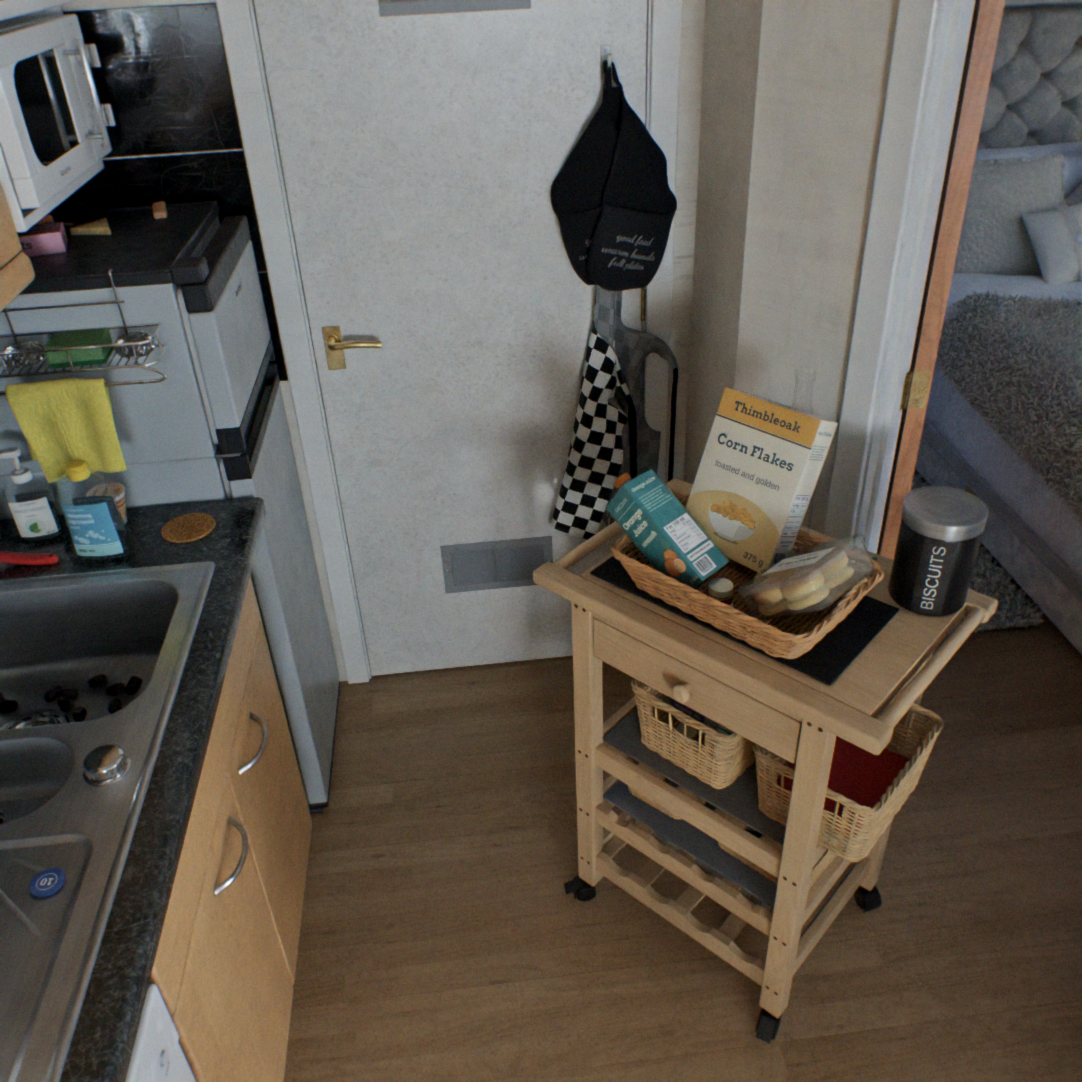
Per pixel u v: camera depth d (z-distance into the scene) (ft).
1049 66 11.289
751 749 5.792
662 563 5.205
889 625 5.071
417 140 6.556
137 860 3.711
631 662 5.439
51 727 4.342
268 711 5.927
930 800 7.592
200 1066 4.047
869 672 4.771
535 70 6.400
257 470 6.167
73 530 5.368
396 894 7.053
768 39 5.287
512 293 7.208
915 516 4.892
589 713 5.905
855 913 6.774
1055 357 9.028
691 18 6.331
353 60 6.249
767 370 6.213
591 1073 5.911
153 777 4.071
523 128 6.588
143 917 3.495
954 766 7.877
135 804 3.930
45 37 5.270
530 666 9.123
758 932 6.680
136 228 6.031
